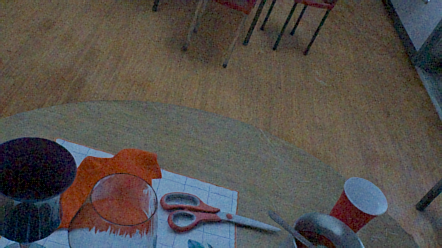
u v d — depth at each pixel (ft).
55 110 2.669
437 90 11.115
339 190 2.996
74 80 6.847
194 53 8.592
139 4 9.304
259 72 8.877
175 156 2.718
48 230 1.613
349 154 7.818
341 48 11.068
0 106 5.960
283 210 2.684
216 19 9.970
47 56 7.057
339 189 3.003
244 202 2.626
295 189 2.858
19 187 1.708
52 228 1.629
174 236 2.286
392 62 11.483
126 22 8.604
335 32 11.700
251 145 3.038
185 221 2.376
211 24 9.713
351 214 2.444
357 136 8.334
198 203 2.452
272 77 8.901
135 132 2.757
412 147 8.698
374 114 9.164
